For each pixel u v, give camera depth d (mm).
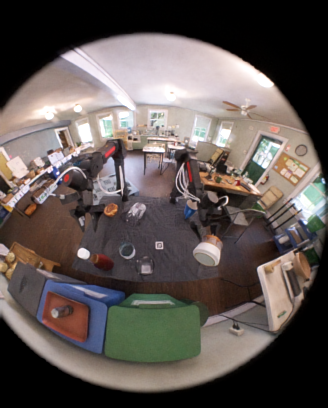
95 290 629
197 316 305
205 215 368
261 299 515
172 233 540
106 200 723
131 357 169
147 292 882
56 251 1096
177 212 649
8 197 873
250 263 970
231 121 2355
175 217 619
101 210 298
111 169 2960
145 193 2049
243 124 1854
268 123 956
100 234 523
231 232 1389
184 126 3827
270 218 1513
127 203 701
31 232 1241
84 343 182
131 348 204
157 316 324
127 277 379
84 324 254
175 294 858
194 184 407
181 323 291
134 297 658
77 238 1291
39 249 1054
